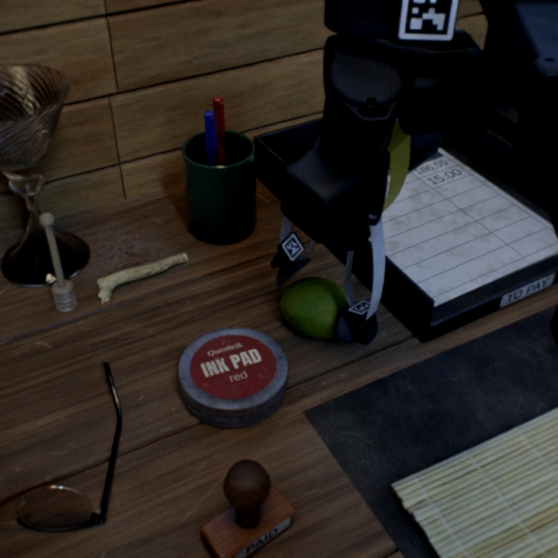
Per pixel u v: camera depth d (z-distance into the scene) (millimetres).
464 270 758
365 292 742
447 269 759
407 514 552
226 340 649
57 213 839
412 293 674
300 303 660
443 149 944
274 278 757
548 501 553
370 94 423
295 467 584
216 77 834
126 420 618
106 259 779
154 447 597
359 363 668
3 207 802
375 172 480
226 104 861
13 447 596
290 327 703
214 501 560
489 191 868
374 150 444
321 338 674
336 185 472
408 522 547
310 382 651
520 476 568
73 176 826
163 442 601
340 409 628
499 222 821
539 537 529
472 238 799
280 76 874
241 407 592
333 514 552
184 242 802
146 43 770
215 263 775
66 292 701
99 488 568
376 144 439
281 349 641
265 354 637
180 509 555
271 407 612
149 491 566
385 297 719
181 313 717
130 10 745
